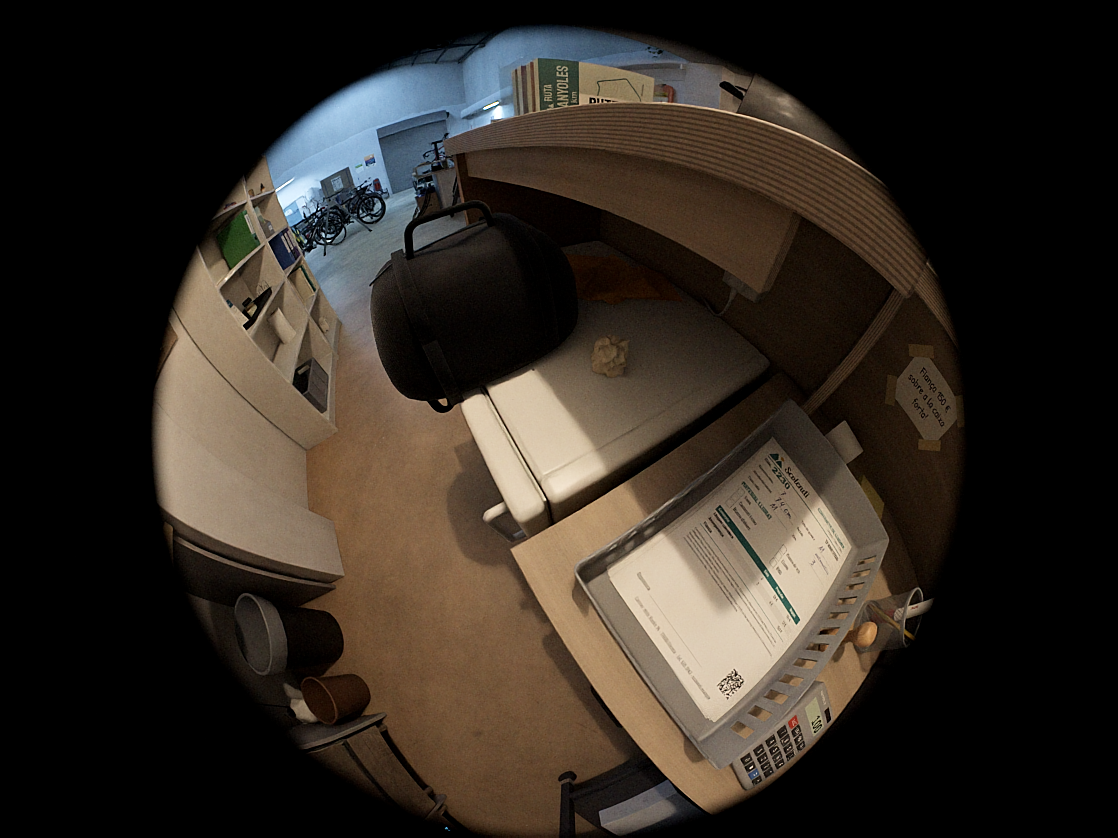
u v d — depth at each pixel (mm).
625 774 429
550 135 151
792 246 288
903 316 163
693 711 167
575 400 382
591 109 105
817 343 336
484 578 991
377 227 3918
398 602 917
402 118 4625
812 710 118
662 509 223
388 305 270
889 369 220
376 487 1186
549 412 373
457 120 5763
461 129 6187
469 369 355
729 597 226
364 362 1662
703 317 490
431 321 291
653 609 228
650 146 100
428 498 1163
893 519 255
